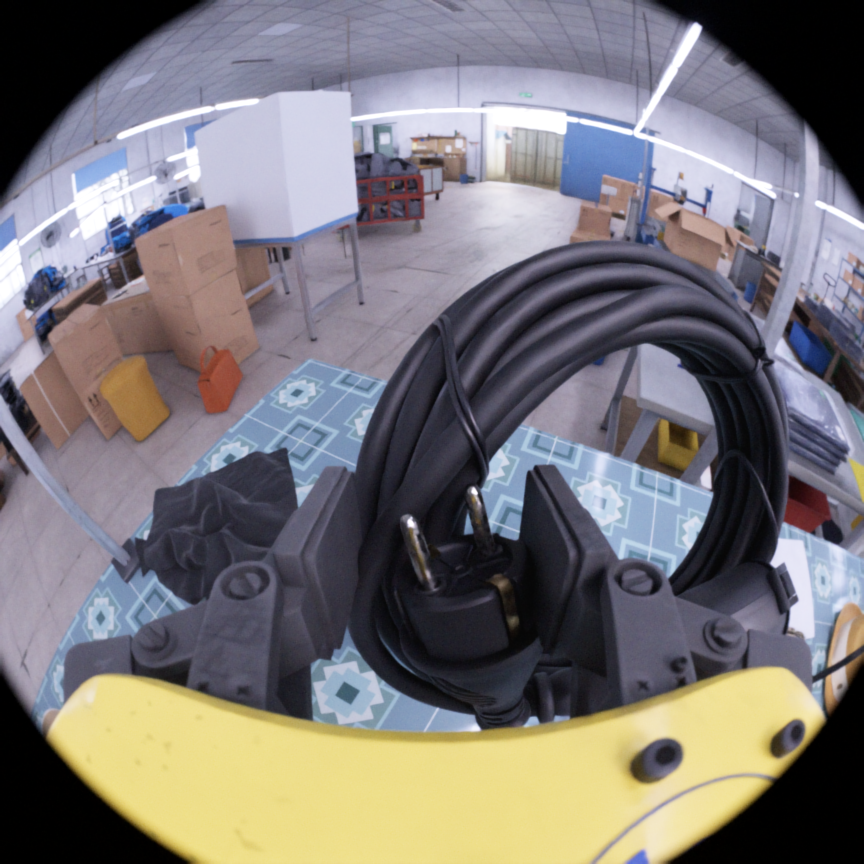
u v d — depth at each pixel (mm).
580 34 2535
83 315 1372
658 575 52
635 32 1693
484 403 88
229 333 2031
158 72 1897
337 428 617
